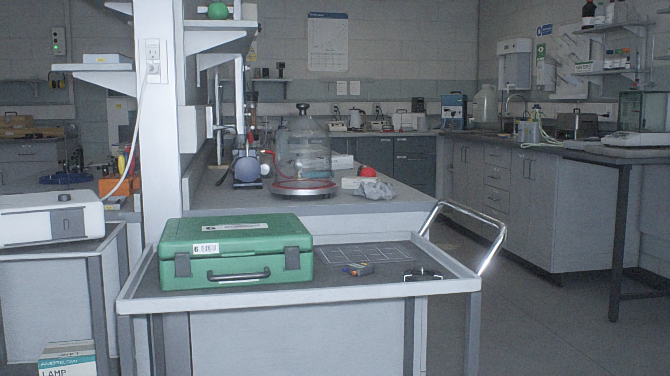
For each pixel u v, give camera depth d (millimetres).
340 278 1283
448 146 5474
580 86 4310
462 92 6182
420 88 6089
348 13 5831
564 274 3940
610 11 3754
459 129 5694
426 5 5969
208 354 1640
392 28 5939
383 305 1717
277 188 1730
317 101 5907
